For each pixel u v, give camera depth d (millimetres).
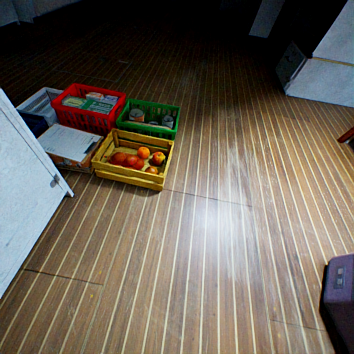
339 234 935
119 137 1122
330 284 713
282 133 1422
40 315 613
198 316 661
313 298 741
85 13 2739
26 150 554
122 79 1651
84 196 899
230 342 628
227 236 859
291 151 1299
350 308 605
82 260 727
